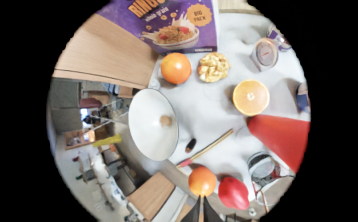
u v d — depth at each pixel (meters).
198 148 0.205
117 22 0.080
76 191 0.757
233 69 0.143
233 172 0.159
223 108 0.165
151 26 0.103
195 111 0.200
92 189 1.109
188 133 0.216
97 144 1.641
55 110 1.207
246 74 0.131
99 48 0.119
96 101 1.017
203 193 0.128
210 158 0.190
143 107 0.222
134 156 1.921
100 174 1.619
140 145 0.213
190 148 0.156
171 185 1.229
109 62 0.162
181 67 0.142
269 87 0.108
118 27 0.121
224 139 0.165
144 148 0.209
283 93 0.092
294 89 0.075
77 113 2.084
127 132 1.942
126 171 2.216
